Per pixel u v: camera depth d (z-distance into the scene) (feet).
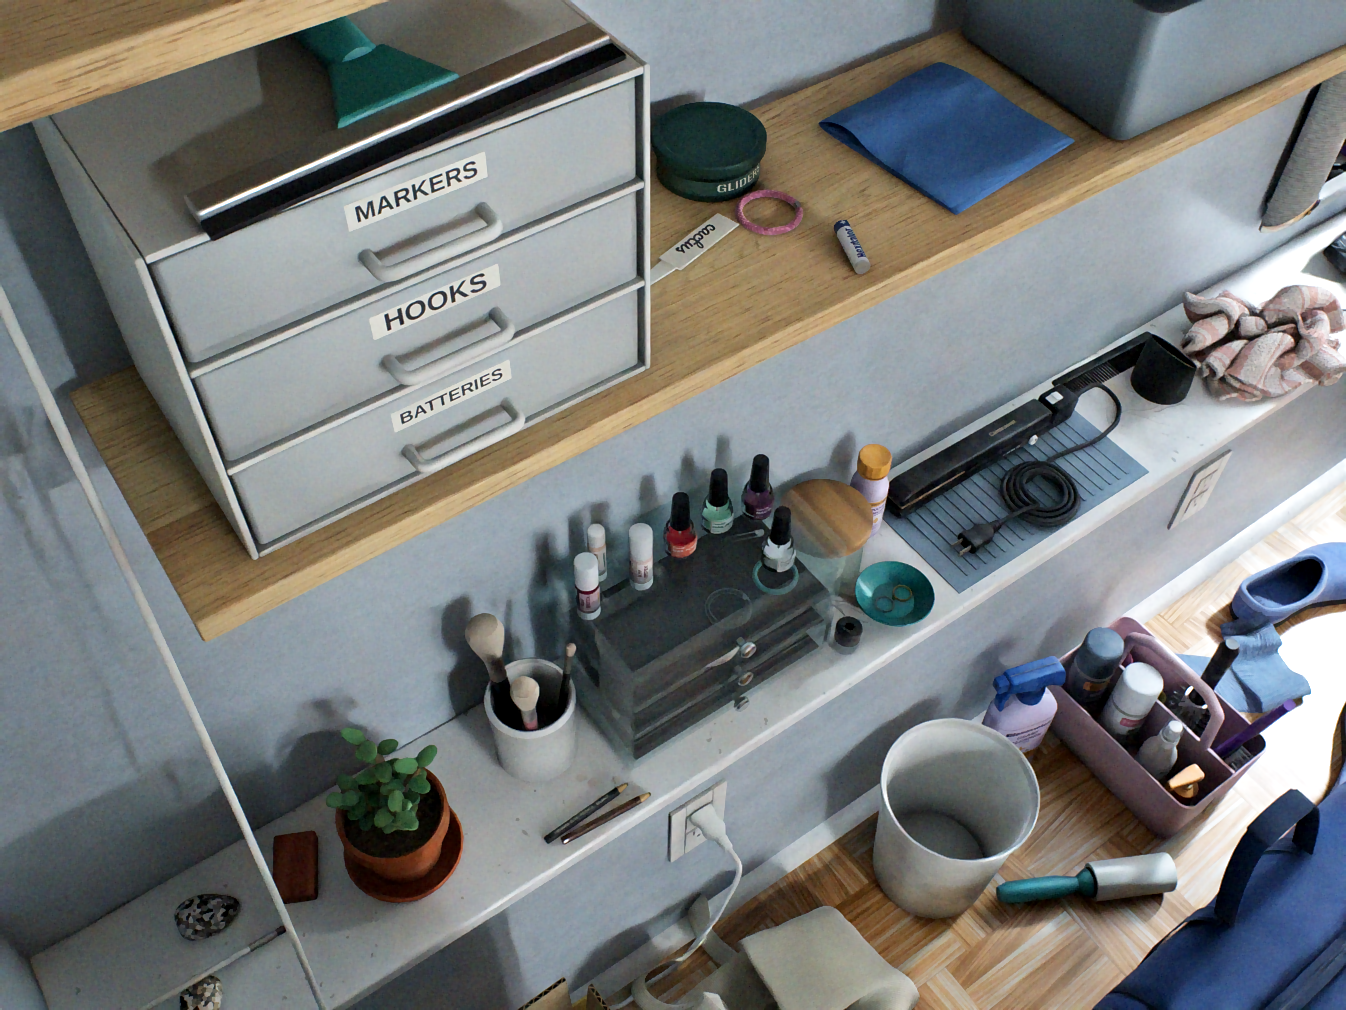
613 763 4.023
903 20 3.203
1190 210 4.899
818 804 5.138
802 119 3.004
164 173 1.780
